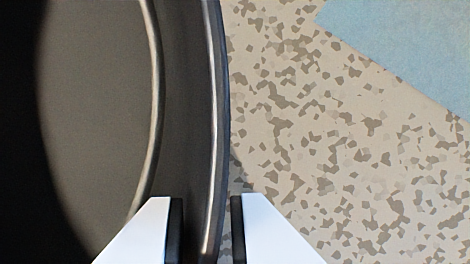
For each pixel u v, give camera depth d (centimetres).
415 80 34.7
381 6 34.5
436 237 35.0
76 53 34.0
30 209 34.3
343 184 34.9
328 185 34.9
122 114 34.1
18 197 34.2
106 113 34.1
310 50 34.6
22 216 34.3
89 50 34.0
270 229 18.6
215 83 17.7
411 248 35.0
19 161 34.2
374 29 34.6
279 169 34.8
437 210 35.0
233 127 34.7
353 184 34.9
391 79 34.7
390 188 34.9
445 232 35.0
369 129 34.8
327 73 34.7
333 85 34.7
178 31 24.6
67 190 34.2
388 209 35.0
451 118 34.8
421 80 34.7
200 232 18.1
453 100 34.7
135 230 18.8
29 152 34.2
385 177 34.9
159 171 32.4
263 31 34.6
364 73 34.7
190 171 21.7
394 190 34.9
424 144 34.8
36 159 34.2
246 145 34.8
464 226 35.0
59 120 34.1
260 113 34.7
